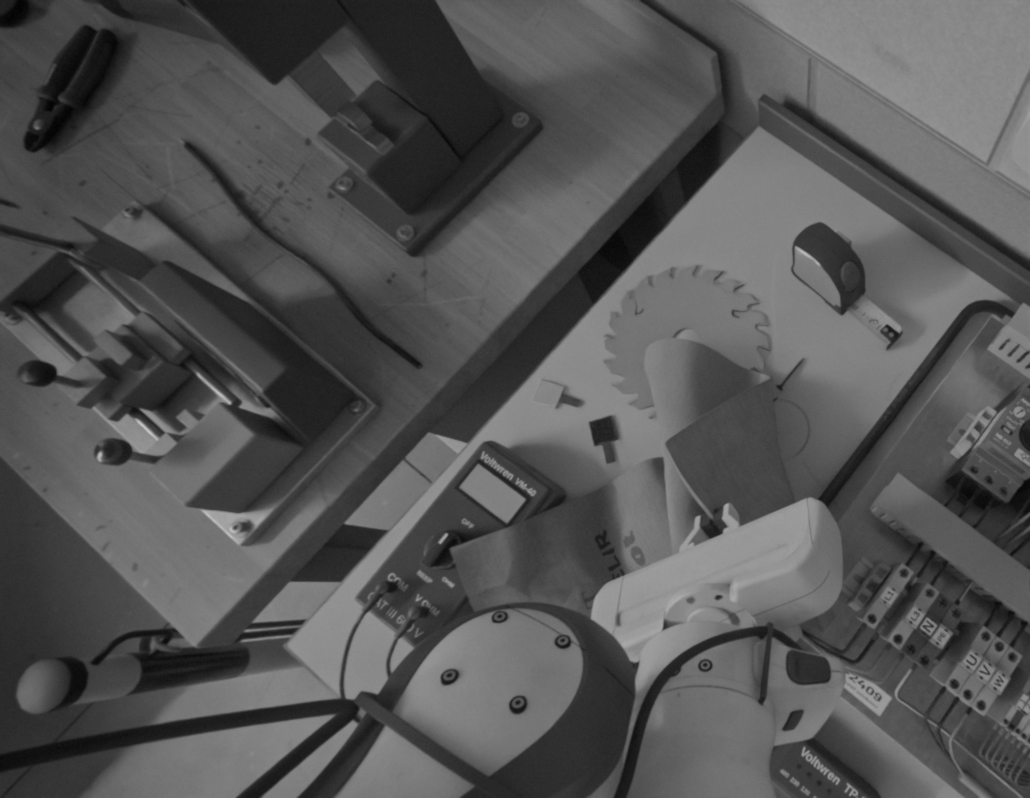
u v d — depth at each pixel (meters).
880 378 0.644
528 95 0.719
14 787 1.352
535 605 0.288
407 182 0.635
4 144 0.696
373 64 0.585
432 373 0.640
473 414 1.053
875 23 0.536
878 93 0.600
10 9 0.719
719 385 0.610
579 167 0.698
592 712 0.260
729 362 0.627
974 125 0.555
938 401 0.614
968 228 0.673
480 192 0.689
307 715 0.238
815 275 0.624
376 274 0.665
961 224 0.675
